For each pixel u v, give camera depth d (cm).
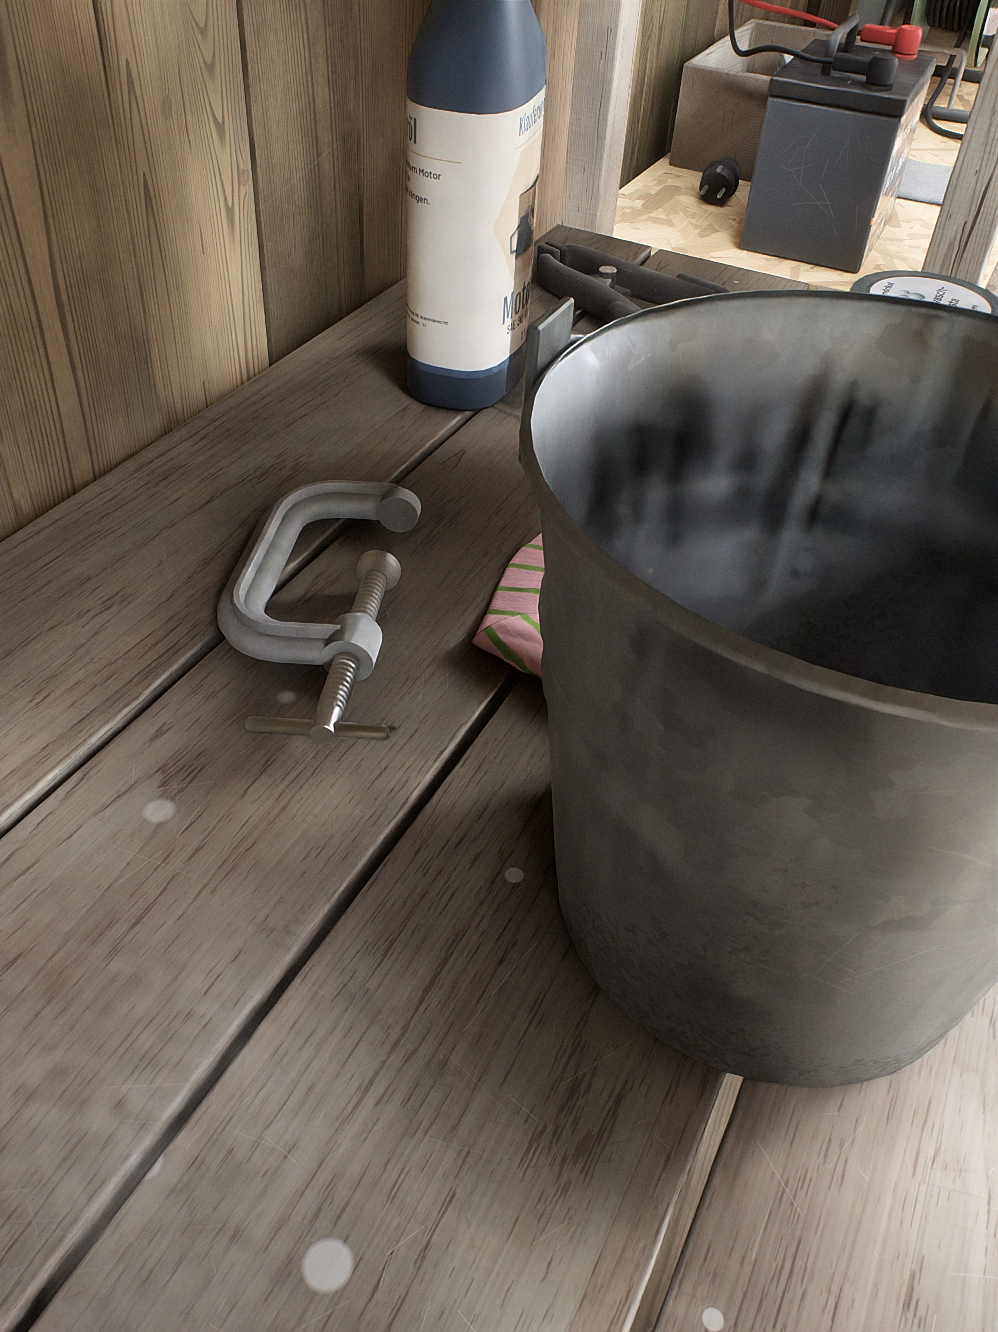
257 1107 36.6
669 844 31.1
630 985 38.1
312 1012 39.2
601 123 106.8
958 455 40.4
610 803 32.3
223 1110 36.4
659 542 42.8
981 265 99.1
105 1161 35.1
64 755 47.6
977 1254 34.5
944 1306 33.3
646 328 37.4
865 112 104.9
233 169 71.8
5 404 61.5
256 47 70.0
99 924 41.5
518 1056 38.4
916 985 32.7
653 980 36.6
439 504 63.6
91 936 41.1
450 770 50.2
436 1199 34.7
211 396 77.4
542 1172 35.5
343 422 69.8
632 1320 32.6
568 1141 36.3
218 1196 34.4
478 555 60.2
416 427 69.9
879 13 210.9
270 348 81.9
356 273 88.7
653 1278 54.3
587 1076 38.0
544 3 81.6
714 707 26.6
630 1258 33.7
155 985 39.7
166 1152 35.4
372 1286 32.8
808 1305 33.1
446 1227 34.1
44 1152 35.2
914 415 40.5
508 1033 39.0
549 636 33.5
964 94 166.7
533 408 31.6
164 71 63.9
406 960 41.0
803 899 29.8
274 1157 35.4
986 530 41.0
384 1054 38.2
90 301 64.6
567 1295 32.9
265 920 42.0
